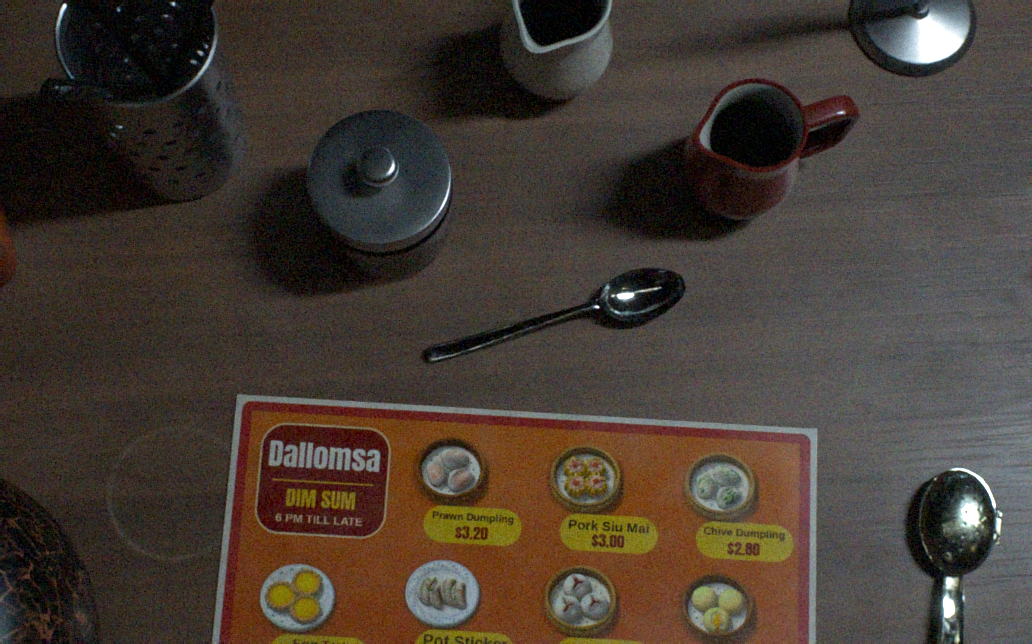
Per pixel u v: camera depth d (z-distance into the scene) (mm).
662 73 919
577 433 863
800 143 822
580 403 868
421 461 856
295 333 873
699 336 880
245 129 888
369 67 914
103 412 859
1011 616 846
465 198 896
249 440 856
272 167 897
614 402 869
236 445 855
